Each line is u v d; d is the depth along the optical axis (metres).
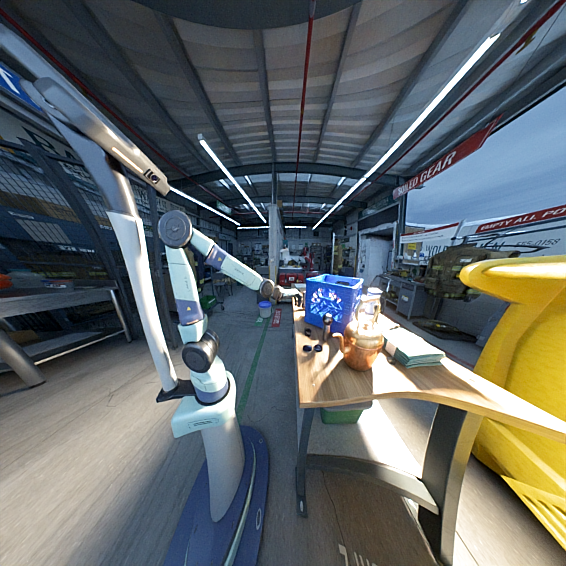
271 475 0.631
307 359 0.566
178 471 0.662
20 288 1.392
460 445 0.442
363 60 1.498
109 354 1.447
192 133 2.197
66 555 0.603
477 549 0.603
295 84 1.593
